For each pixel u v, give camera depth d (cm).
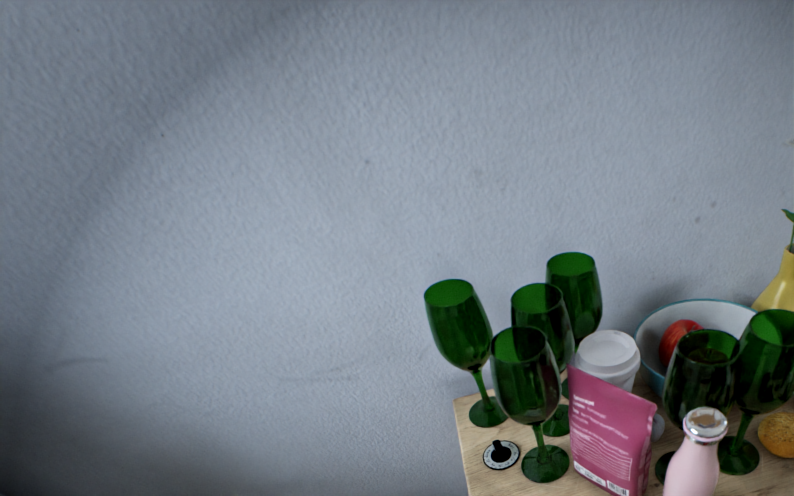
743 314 64.2
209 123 39.6
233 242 47.2
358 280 53.9
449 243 53.5
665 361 64.4
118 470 65.6
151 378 56.2
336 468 77.9
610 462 49.3
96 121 37.6
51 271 44.8
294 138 42.0
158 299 49.4
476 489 58.7
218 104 38.9
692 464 39.5
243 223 46.1
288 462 73.7
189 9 34.4
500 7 39.1
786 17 45.4
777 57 48.0
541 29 40.9
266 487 76.8
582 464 54.7
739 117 51.6
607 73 44.9
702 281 68.6
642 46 44.0
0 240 41.9
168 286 48.7
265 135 41.3
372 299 56.2
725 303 64.9
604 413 46.6
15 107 35.8
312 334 57.6
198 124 39.5
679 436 61.0
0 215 40.5
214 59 36.8
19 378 51.8
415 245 52.6
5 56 33.7
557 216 54.6
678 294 69.2
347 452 75.7
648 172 53.6
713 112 50.4
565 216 54.9
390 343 61.8
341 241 50.0
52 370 52.1
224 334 54.4
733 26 44.8
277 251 49.0
